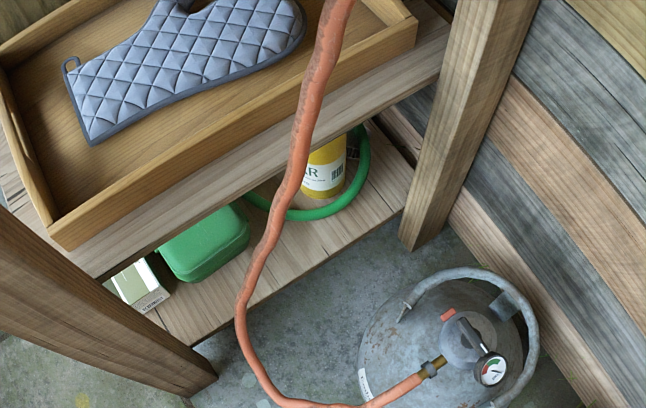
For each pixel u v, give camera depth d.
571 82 0.510
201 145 0.504
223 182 0.530
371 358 0.736
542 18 0.493
